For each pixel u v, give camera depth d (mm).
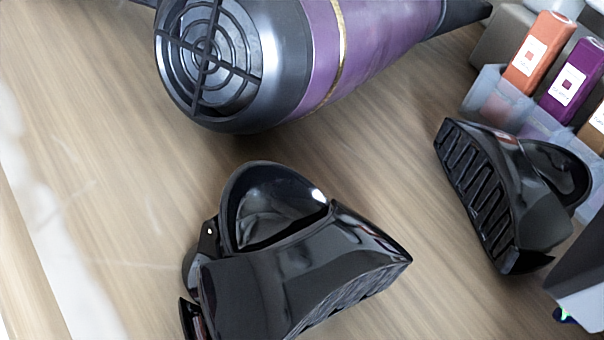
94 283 214
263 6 249
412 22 344
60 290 208
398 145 340
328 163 308
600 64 329
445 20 407
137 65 325
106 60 320
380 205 294
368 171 313
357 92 373
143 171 264
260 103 261
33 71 295
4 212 227
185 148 284
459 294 263
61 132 268
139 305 212
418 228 289
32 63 300
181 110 291
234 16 281
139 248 232
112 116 286
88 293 210
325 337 225
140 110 296
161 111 300
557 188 299
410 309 248
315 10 263
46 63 303
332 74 277
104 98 295
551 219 270
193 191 264
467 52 479
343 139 328
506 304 267
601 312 60
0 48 302
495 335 250
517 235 262
